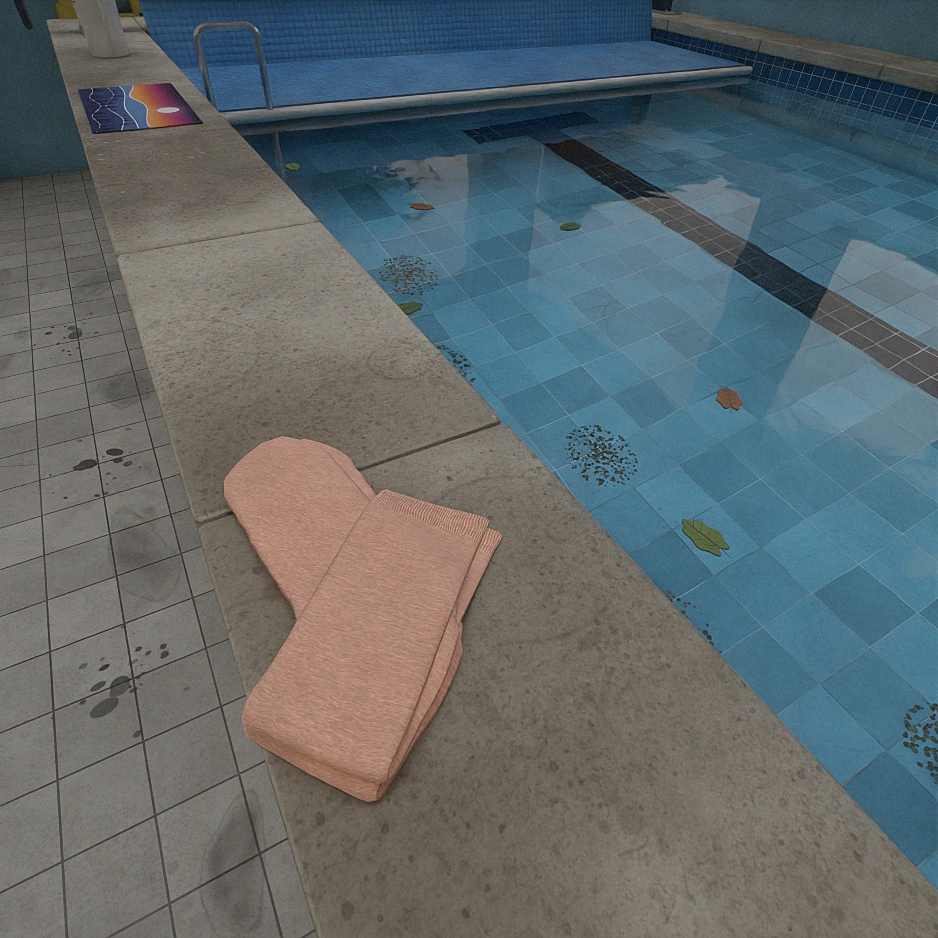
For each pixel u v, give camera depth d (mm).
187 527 1558
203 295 734
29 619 1348
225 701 1227
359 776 314
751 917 298
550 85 2115
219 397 588
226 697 1234
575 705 374
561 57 2485
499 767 345
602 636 410
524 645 403
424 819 325
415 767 344
